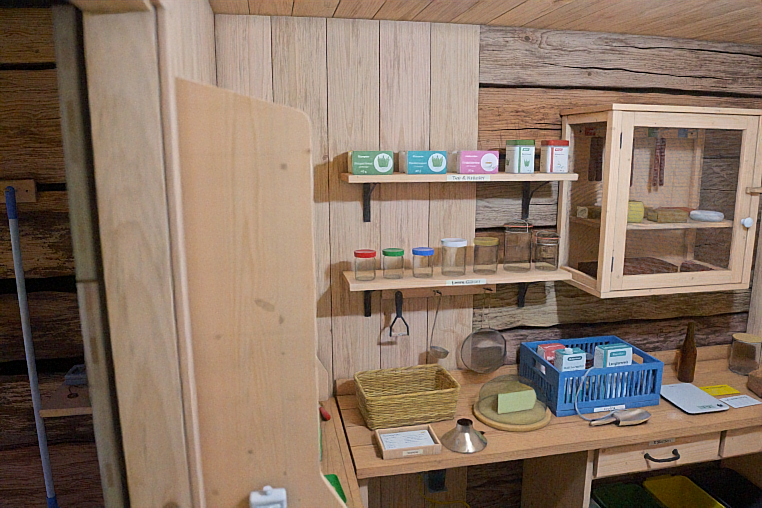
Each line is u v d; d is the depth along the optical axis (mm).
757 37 1991
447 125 1933
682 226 1872
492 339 2011
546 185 2054
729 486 2394
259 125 914
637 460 1787
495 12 1717
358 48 1826
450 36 1878
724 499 2414
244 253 948
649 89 2154
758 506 2237
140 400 899
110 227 840
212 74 1631
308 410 1024
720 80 2123
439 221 1992
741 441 1867
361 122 1873
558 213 2069
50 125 1702
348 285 1795
